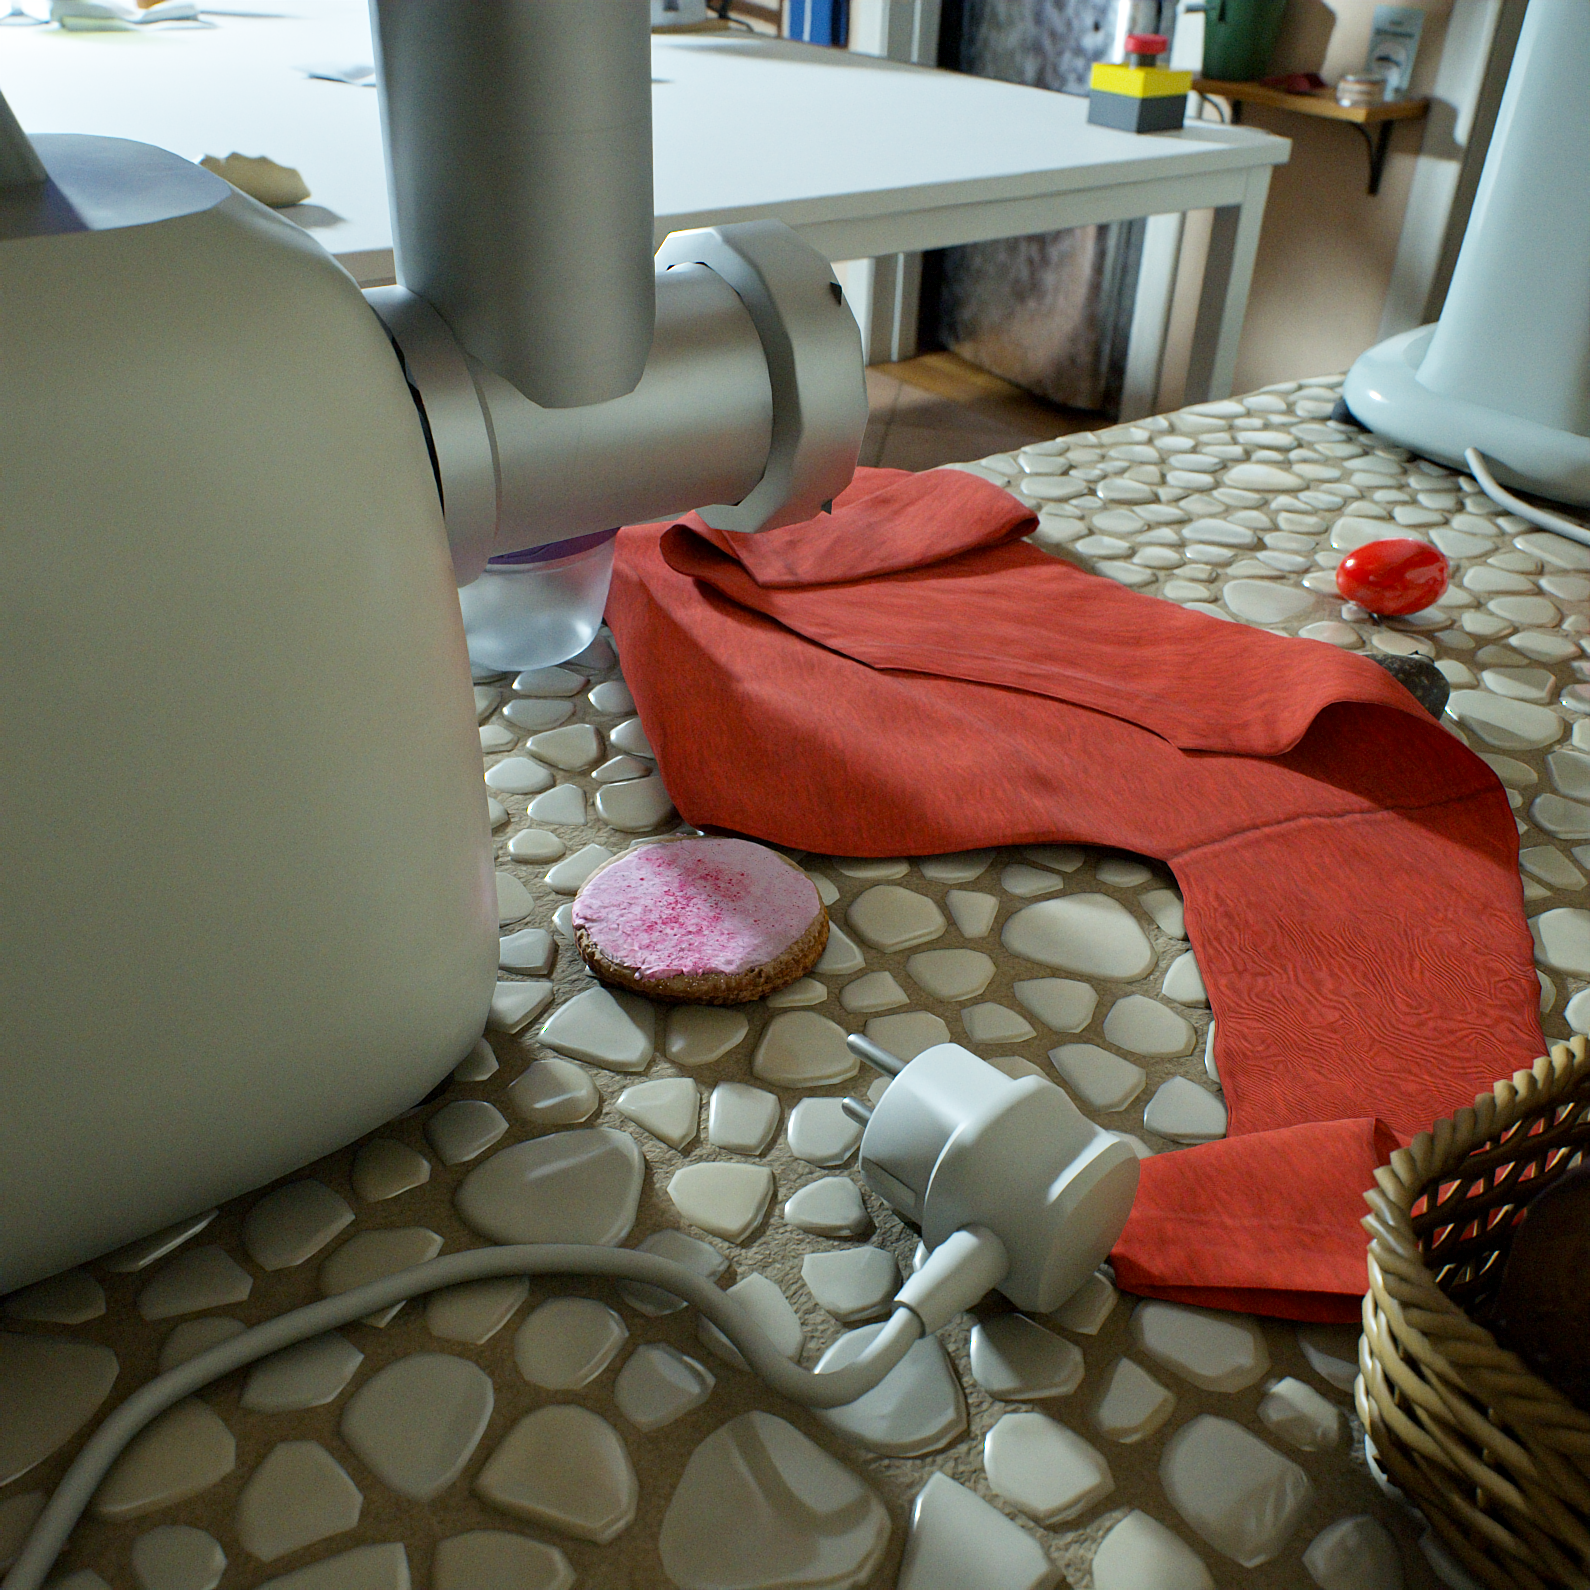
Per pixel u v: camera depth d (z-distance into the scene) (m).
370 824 0.302
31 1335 0.305
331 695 0.285
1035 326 3.574
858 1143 0.357
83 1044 0.281
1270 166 1.479
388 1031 0.327
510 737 0.507
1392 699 0.475
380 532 0.285
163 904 0.279
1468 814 0.473
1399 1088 0.373
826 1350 0.309
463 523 0.330
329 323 0.272
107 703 0.258
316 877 0.297
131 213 0.259
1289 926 0.427
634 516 0.373
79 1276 0.317
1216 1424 0.296
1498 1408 0.244
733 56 1.858
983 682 0.543
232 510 0.260
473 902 0.338
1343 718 0.504
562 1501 0.277
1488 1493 0.256
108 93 1.481
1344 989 0.406
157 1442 0.285
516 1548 0.270
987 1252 0.298
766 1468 0.285
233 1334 0.306
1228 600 0.617
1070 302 3.459
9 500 0.239
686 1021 0.390
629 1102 0.365
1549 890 0.453
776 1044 0.383
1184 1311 0.318
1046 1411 0.298
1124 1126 0.365
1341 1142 0.346
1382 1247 0.263
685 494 0.374
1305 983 0.408
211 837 0.279
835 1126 0.360
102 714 0.258
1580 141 0.664
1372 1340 0.279
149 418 0.249
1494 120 2.504
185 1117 0.302
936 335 3.993
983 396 3.726
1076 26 3.224
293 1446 0.286
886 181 1.232
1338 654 0.496
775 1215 0.338
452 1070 0.367
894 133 1.426
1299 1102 0.369
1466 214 2.575
